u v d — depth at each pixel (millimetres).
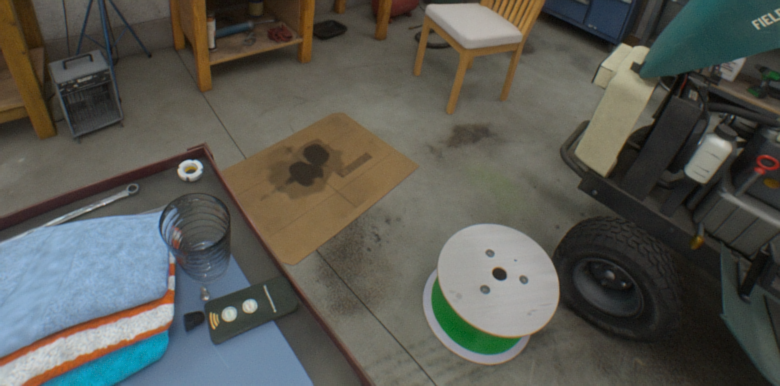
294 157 1652
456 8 2234
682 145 1042
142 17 2113
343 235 1325
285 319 362
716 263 982
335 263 1208
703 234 1026
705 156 948
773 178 925
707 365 1001
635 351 999
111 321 297
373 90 2237
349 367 326
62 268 321
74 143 1420
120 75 1924
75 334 285
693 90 1090
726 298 813
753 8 796
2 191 1162
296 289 388
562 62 2923
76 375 277
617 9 3012
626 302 982
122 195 455
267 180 1501
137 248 354
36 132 1368
